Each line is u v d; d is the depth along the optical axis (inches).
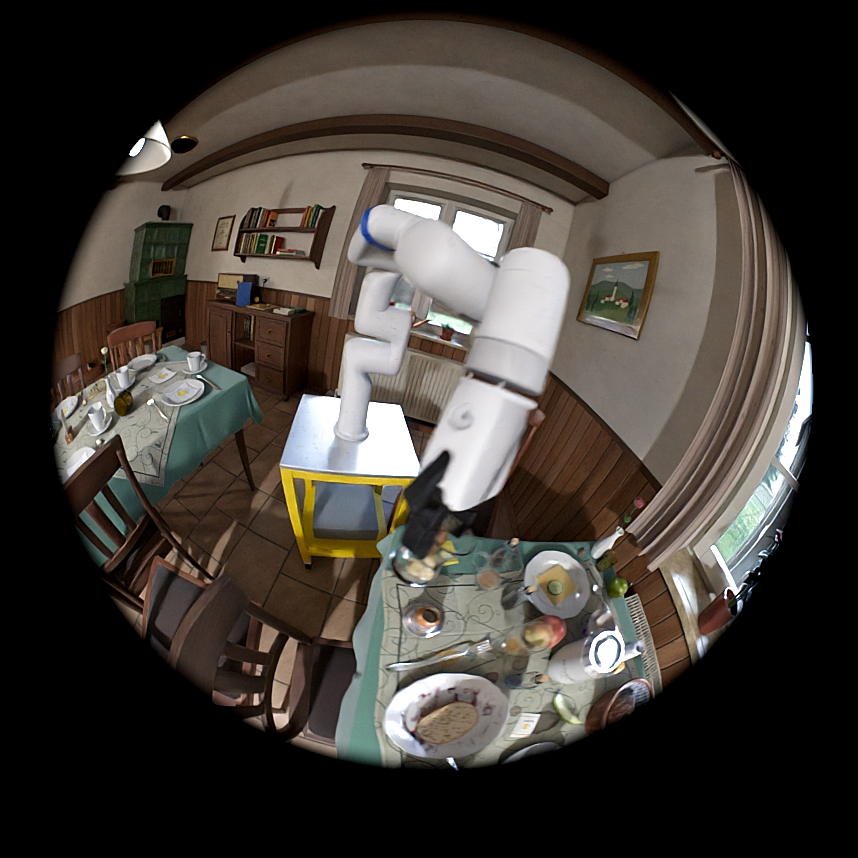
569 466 42.79
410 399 84.55
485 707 4.54
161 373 23.40
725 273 10.23
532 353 7.00
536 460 57.17
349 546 33.70
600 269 43.01
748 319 6.88
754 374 6.41
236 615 5.58
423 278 8.32
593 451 36.90
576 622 11.27
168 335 72.24
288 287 76.58
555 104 17.04
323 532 32.31
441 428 7.41
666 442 20.99
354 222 63.59
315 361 87.31
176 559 17.44
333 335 82.89
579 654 6.19
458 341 86.45
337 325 81.37
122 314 42.37
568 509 37.73
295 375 79.70
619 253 36.19
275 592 25.14
